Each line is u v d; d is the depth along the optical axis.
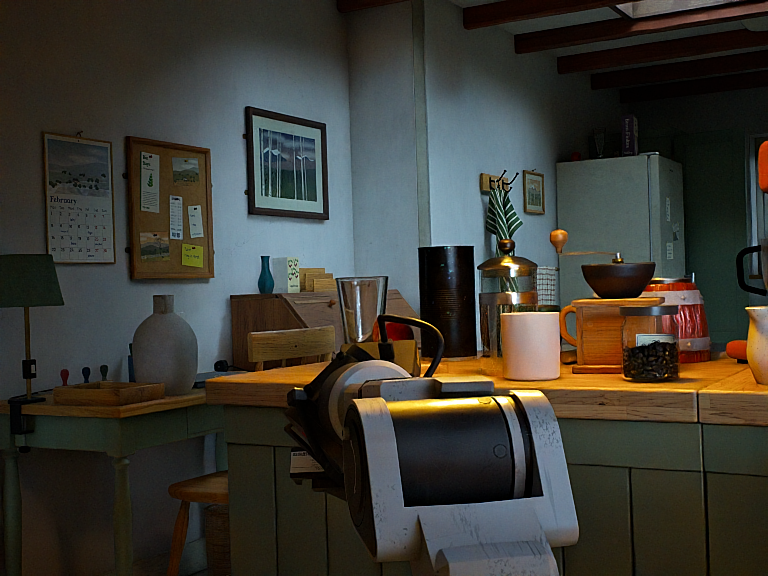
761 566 1.205
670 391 1.230
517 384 1.340
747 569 1.212
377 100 4.871
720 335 6.526
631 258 6.161
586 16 5.511
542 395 0.484
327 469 0.660
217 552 3.623
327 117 4.772
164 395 2.990
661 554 1.261
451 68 5.134
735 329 6.477
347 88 4.936
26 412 2.946
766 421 1.177
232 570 1.587
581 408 1.284
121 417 2.774
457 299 1.781
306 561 1.519
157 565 3.679
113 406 2.821
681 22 5.402
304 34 4.623
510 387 1.331
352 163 4.944
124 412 2.783
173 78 3.849
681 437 1.242
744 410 1.188
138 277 3.626
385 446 0.449
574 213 6.331
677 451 1.244
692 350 1.595
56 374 3.318
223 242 4.078
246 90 4.238
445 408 0.471
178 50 3.878
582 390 1.283
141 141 3.662
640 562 1.274
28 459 3.213
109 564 3.502
